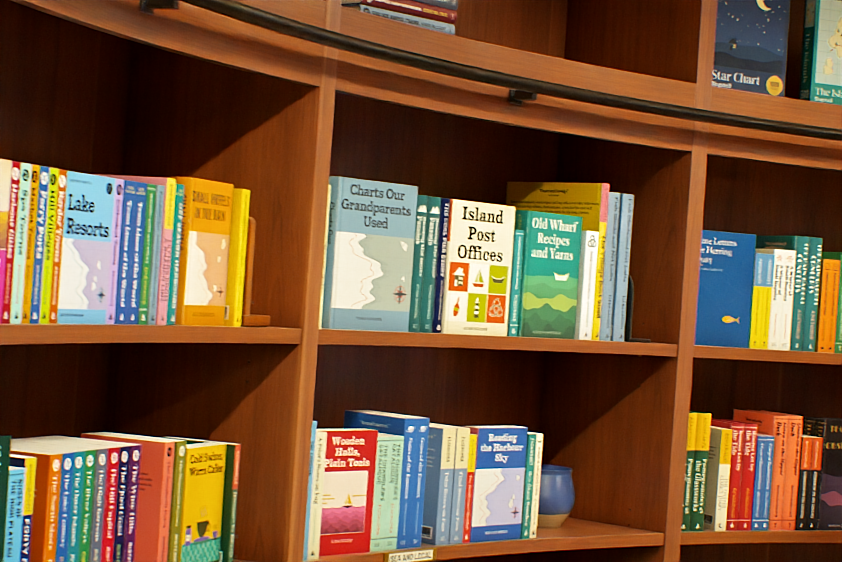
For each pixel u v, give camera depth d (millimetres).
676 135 3728
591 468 3890
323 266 3065
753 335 3888
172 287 2701
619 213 3679
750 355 3867
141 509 2719
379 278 3202
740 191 4222
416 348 3706
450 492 3377
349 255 3148
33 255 2335
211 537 2857
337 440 3142
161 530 2713
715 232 3841
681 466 3771
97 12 2423
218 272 2829
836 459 4007
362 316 3177
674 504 3764
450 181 3753
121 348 3109
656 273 3800
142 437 2761
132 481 2631
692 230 3763
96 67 3014
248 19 2687
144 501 2717
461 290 3375
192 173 3071
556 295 3565
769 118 3867
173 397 3073
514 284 3475
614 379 3860
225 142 3051
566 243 3579
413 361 3701
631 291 3695
